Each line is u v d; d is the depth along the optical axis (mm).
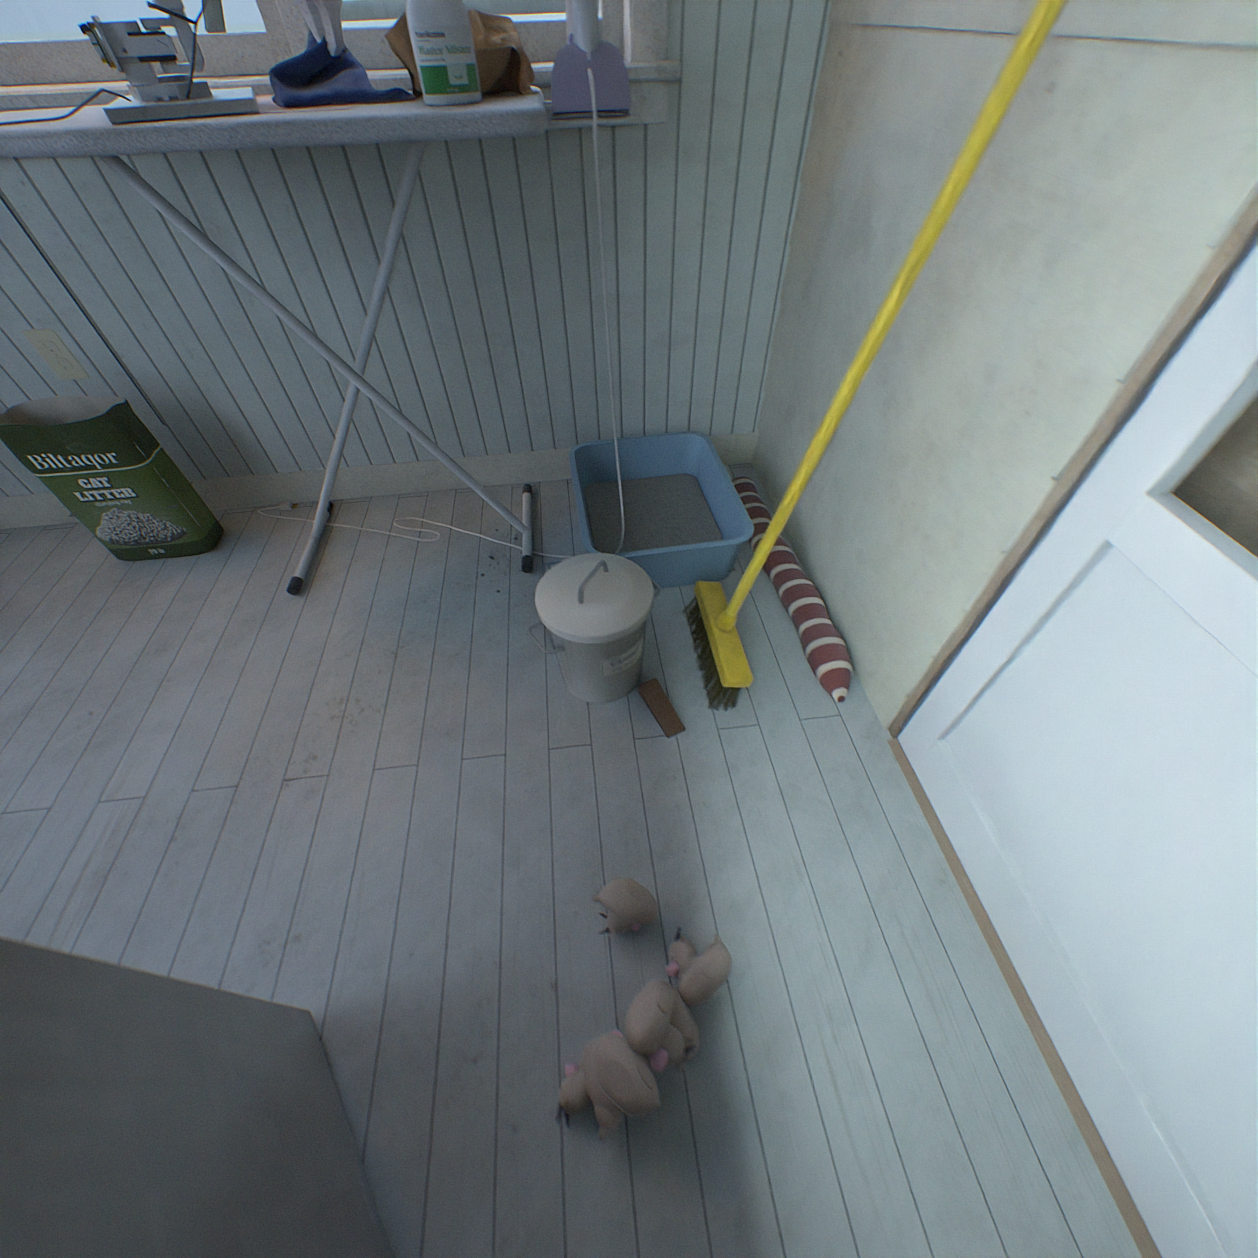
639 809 971
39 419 1253
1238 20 421
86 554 1475
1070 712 665
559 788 1001
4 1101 338
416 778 1021
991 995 779
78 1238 332
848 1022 763
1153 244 502
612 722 1090
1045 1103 702
